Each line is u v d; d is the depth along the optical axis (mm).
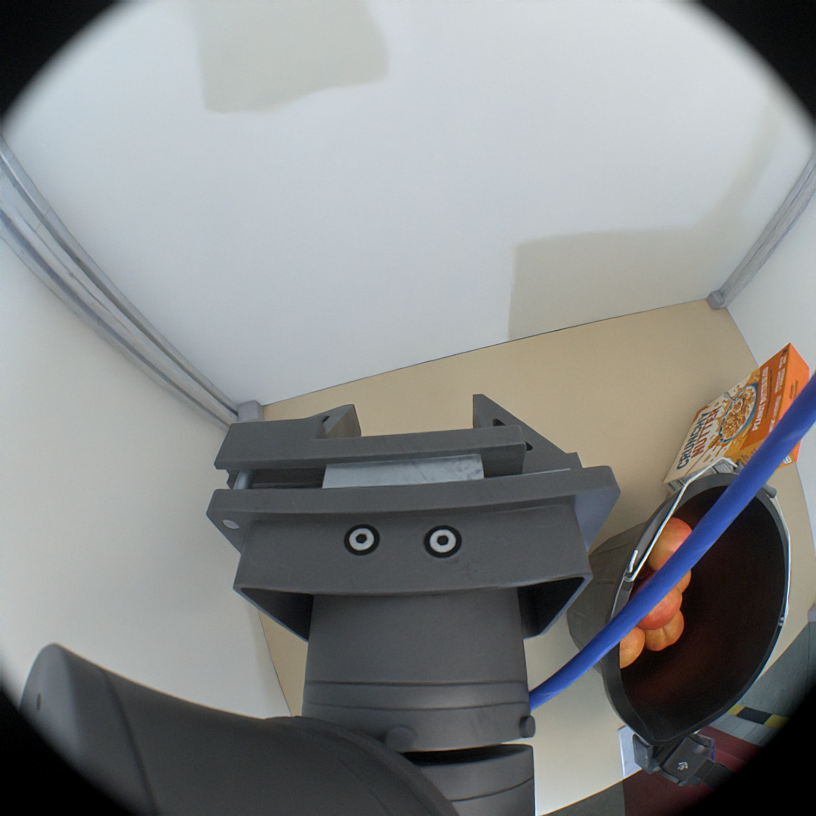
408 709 52
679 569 51
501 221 404
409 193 340
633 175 350
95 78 111
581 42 183
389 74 212
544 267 507
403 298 501
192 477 474
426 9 157
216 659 349
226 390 581
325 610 75
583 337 696
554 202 386
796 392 307
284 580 72
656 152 311
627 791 677
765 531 298
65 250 222
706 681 264
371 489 85
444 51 197
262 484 103
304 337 519
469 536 77
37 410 202
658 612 336
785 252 456
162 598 307
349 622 69
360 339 564
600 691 433
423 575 71
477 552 73
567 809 729
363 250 400
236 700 337
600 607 342
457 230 405
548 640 486
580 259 504
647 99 238
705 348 678
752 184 348
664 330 699
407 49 192
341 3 141
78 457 249
